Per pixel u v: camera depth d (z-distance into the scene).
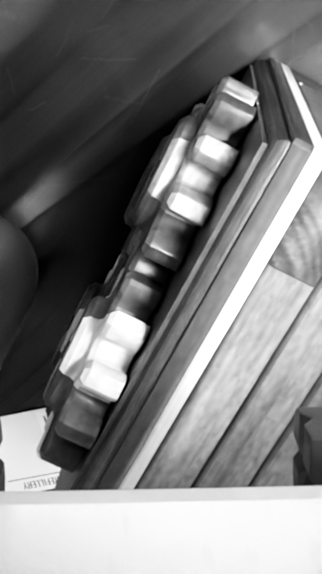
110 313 0.231
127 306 0.242
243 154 0.224
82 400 0.235
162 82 0.333
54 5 0.325
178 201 0.225
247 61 0.329
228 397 0.220
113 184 0.348
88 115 0.339
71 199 0.351
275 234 0.205
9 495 0.106
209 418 0.223
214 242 0.211
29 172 0.348
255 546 0.093
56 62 0.332
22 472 0.397
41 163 0.347
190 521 0.098
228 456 0.226
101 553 0.092
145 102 0.336
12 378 0.381
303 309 0.212
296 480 0.155
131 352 0.235
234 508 0.100
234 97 0.235
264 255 0.207
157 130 0.340
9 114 0.340
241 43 0.326
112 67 0.332
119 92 0.335
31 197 0.352
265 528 0.096
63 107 0.338
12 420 0.388
